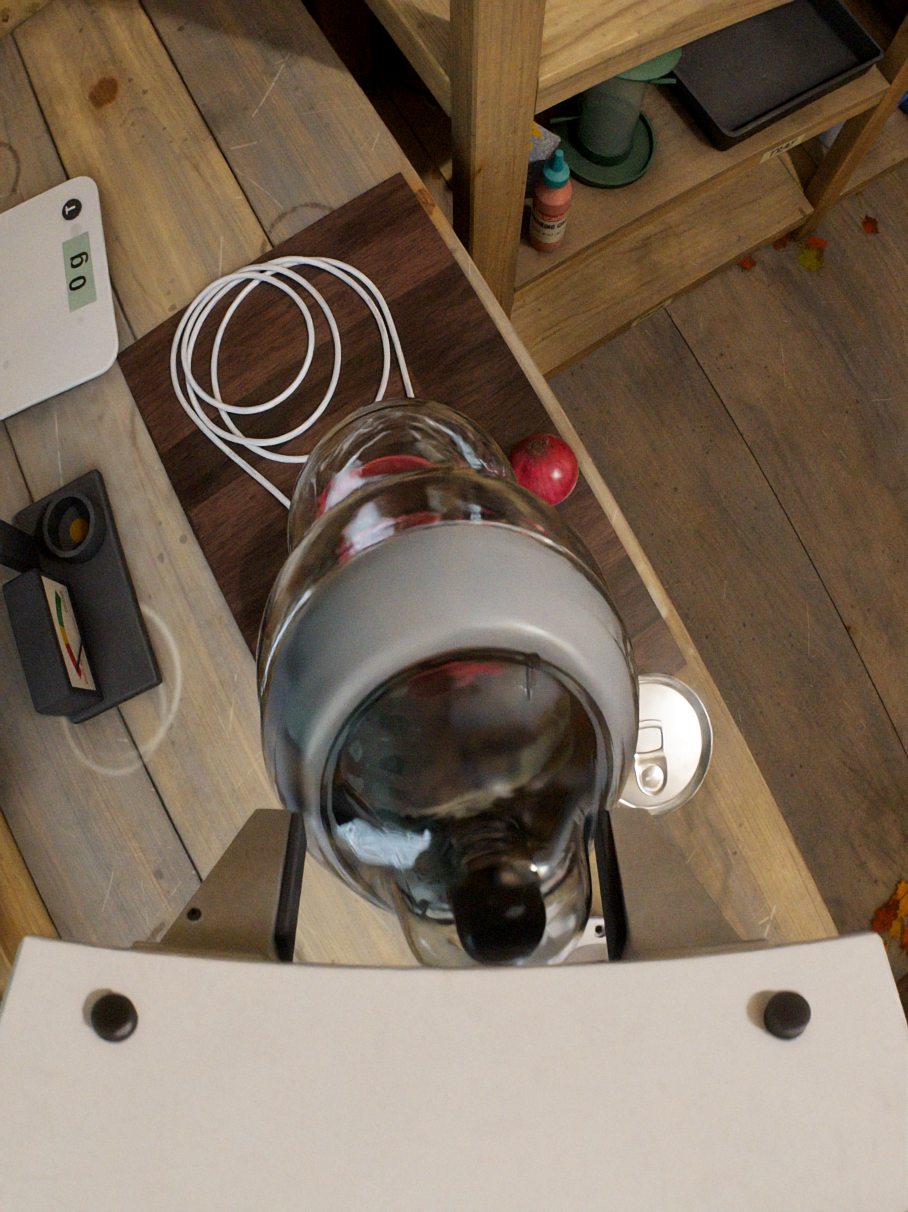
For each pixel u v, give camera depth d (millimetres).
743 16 730
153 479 636
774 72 1077
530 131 732
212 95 683
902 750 1433
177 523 631
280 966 105
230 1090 92
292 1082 93
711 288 1554
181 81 687
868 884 1401
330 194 666
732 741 604
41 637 544
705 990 101
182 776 606
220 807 603
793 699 1450
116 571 612
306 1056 96
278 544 626
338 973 105
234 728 610
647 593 618
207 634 619
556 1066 95
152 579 625
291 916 146
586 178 1036
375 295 647
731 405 1522
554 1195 82
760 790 599
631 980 103
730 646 1464
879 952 103
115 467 637
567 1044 97
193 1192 81
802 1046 94
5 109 689
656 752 499
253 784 605
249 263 658
